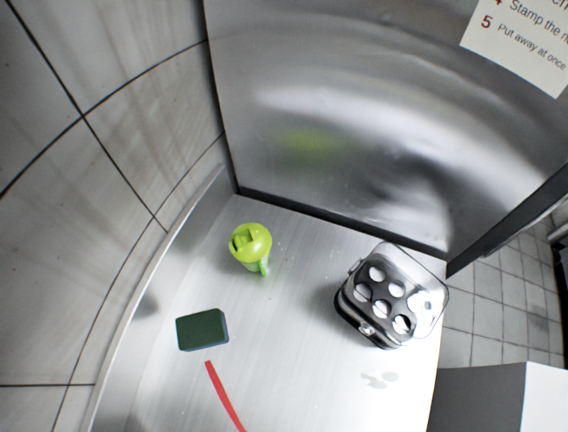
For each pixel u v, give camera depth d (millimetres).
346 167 416
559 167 271
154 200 309
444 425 681
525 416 415
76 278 192
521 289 1662
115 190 225
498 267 1707
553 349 1470
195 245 443
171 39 198
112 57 141
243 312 428
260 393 370
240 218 515
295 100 314
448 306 1467
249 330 416
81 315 205
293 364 405
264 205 543
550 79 179
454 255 564
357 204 500
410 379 428
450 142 313
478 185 364
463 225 462
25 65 72
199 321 373
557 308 1665
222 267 458
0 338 99
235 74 284
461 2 150
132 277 301
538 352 1434
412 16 179
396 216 500
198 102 316
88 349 220
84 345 212
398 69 241
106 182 207
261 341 412
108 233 233
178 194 366
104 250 232
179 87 260
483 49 186
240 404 353
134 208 271
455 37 186
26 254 123
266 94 311
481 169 334
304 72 271
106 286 247
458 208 426
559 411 429
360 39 217
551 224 2199
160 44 187
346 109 313
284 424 353
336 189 475
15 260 112
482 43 180
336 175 440
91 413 206
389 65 240
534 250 1912
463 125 282
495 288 1610
